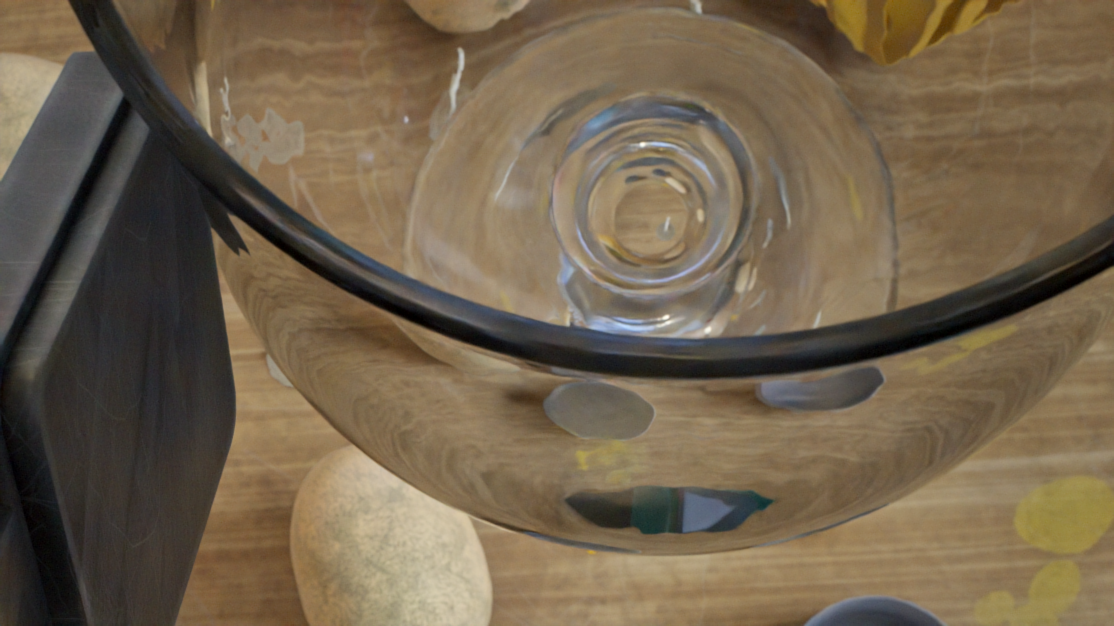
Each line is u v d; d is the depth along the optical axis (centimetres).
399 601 36.1
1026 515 38.9
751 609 39.5
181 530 12.4
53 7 45.0
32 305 10.0
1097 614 38.3
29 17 45.1
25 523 9.9
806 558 39.5
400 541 36.2
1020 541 38.9
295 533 37.7
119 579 11.0
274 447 41.9
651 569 40.0
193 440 12.6
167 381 11.9
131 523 11.2
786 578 39.5
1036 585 38.6
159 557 11.9
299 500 37.6
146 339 11.4
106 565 10.8
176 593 12.4
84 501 10.3
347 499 36.6
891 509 39.4
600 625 40.0
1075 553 38.6
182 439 12.4
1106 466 38.9
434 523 36.6
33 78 39.7
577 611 40.1
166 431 12.0
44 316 9.9
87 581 10.4
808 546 39.6
